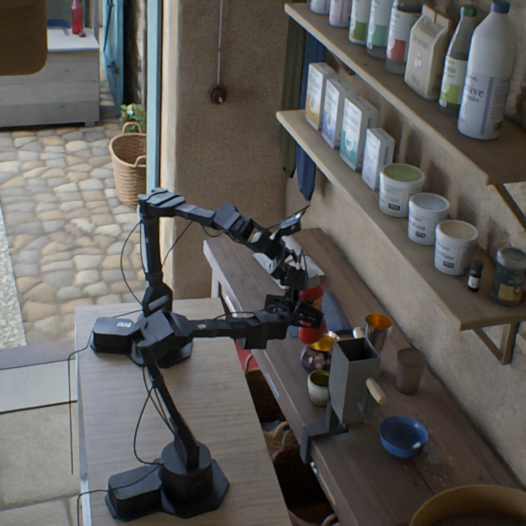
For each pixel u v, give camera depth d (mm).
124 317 2869
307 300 2308
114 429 2428
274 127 3509
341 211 3177
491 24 1934
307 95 2928
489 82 1963
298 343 2676
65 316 4230
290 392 2481
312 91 2887
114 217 5076
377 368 2139
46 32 221
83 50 5817
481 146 1991
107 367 2649
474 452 2331
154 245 2616
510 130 2084
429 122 2088
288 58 3301
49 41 5855
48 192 5274
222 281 2979
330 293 2877
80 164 5602
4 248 4696
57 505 3241
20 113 5878
